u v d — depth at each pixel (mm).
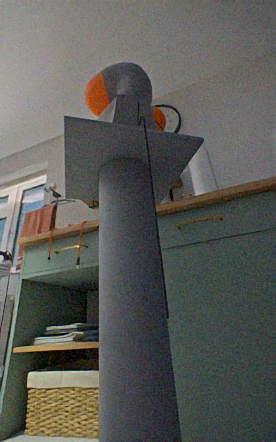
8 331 1719
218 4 1556
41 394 917
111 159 599
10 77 1887
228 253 785
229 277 755
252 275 733
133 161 595
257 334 668
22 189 2655
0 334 1628
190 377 685
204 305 748
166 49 1781
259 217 815
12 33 1618
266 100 1706
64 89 2013
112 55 1791
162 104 2038
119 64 751
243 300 714
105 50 1756
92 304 1526
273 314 673
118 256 480
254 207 835
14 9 1503
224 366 666
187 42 1748
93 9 1529
